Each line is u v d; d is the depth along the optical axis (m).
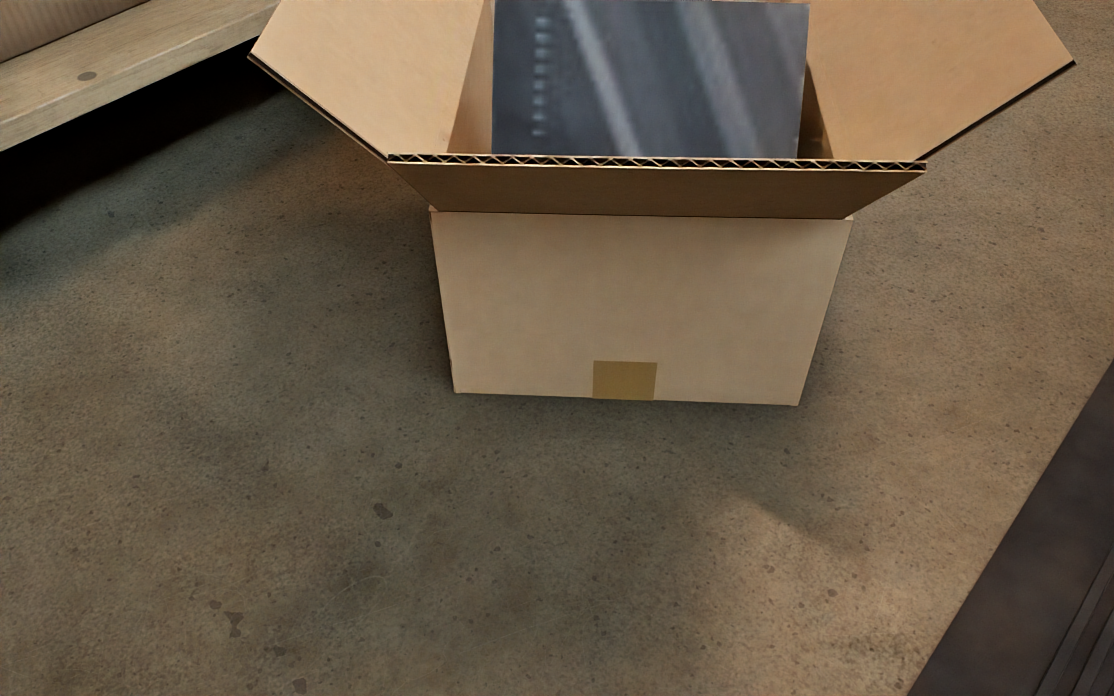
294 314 0.717
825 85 0.594
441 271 0.567
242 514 0.585
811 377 0.656
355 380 0.665
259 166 0.863
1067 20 1.021
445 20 0.644
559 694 0.497
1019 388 0.643
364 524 0.577
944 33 0.529
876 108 0.540
